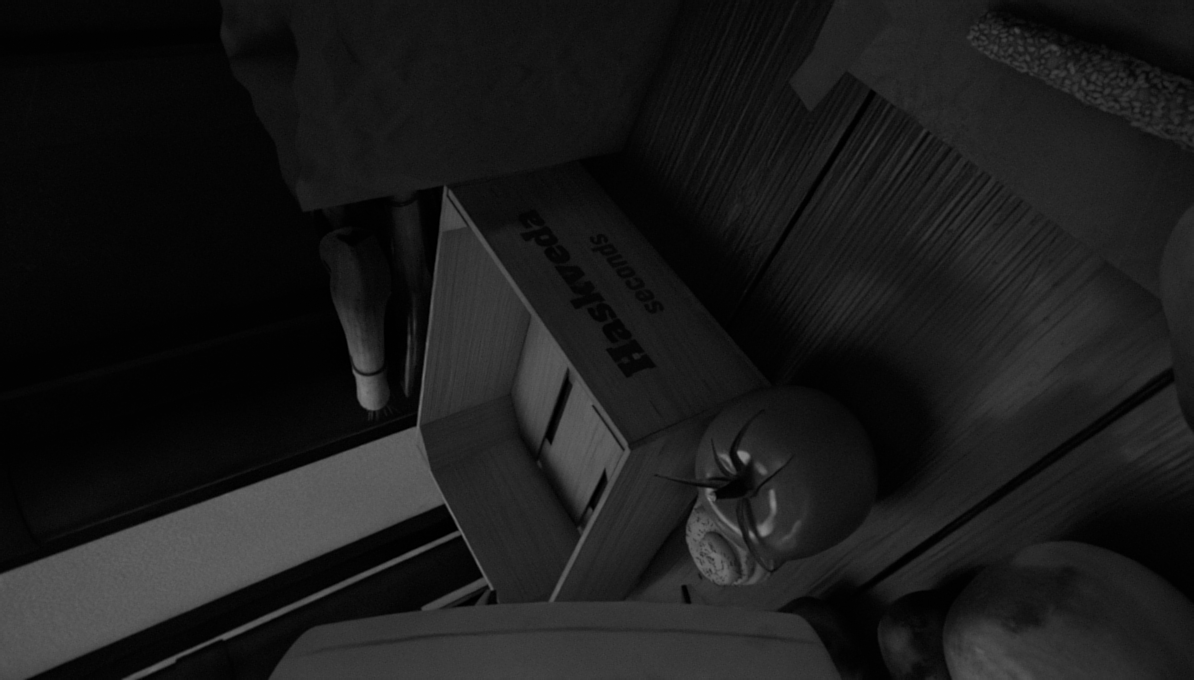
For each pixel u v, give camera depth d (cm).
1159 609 23.2
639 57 40.1
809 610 39.2
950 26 27.5
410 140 36.4
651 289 43.7
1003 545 31.6
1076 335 26.8
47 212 56.5
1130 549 27.3
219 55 51.3
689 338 41.7
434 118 36.0
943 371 31.7
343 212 48.7
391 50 31.8
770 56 34.8
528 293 41.2
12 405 64.3
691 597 25.0
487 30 33.3
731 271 41.1
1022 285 27.9
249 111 55.7
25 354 65.3
